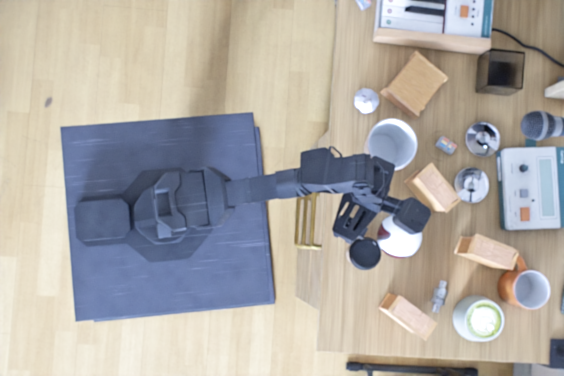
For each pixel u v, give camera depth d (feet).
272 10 7.876
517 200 5.325
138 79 7.707
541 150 5.362
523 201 5.328
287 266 7.737
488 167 5.482
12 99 7.579
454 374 7.525
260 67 7.830
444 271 5.408
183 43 7.770
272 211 7.755
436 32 5.344
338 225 4.104
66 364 7.479
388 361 7.777
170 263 5.625
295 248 7.755
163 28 7.760
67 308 7.511
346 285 5.337
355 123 5.410
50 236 7.536
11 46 7.608
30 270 7.499
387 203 4.019
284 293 7.718
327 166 3.866
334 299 5.323
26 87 7.598
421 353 5.358
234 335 7.647
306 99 7.855
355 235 4.074
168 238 5.369
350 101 5.416
